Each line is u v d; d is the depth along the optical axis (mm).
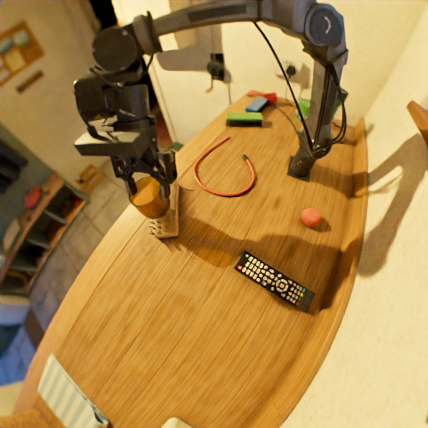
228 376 253
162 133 2013
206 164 498
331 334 218
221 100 912
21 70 518
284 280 316
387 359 98
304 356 237
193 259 373
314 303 305
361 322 181
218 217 416
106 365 261
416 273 124
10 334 797
